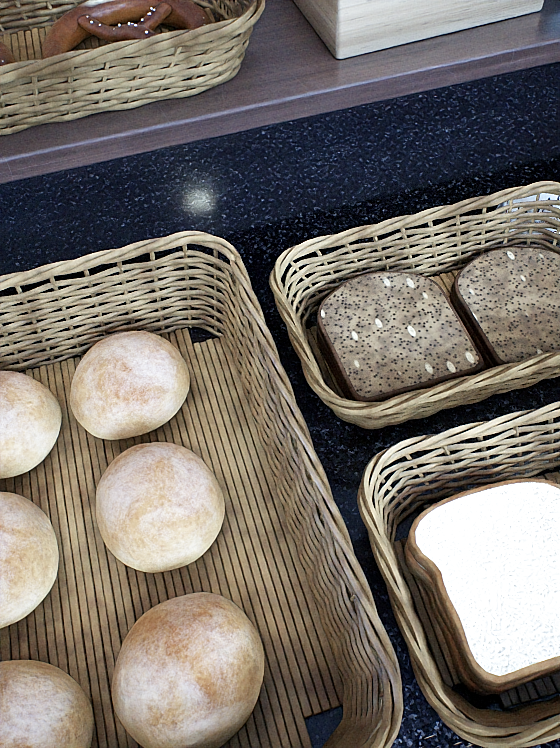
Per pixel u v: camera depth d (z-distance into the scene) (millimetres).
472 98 722
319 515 394
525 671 361
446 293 565
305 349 470
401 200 637
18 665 375
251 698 374
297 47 520
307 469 392
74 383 482
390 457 423
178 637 368
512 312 524
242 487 472
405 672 404
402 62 501
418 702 394
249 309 462
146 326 548
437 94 729
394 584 375
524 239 582
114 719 397
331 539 380
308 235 617
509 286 539
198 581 436
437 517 413
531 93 722
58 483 481
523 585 387
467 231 610
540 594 384
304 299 549
